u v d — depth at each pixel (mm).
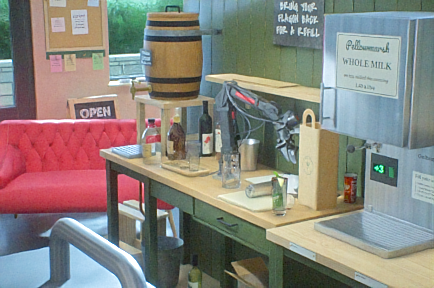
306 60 3546
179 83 4071
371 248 2648
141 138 4309
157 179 3730
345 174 3246
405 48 2467
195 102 4119
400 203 2882
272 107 3445
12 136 5785
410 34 2456
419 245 2671
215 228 3397
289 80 3666
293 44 3596
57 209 5346
